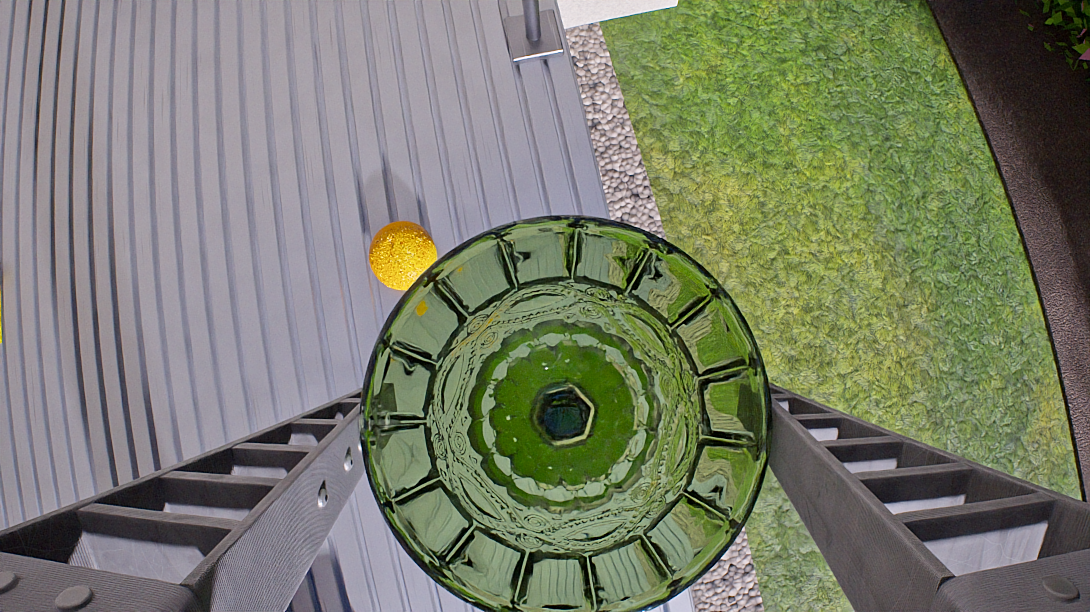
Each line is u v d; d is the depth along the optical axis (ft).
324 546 1.903
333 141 2.094
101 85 2.156
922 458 0.310
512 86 2.111
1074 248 4.809
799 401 0.406
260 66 2.144
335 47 2.147
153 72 2.192
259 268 2.075
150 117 2.143
